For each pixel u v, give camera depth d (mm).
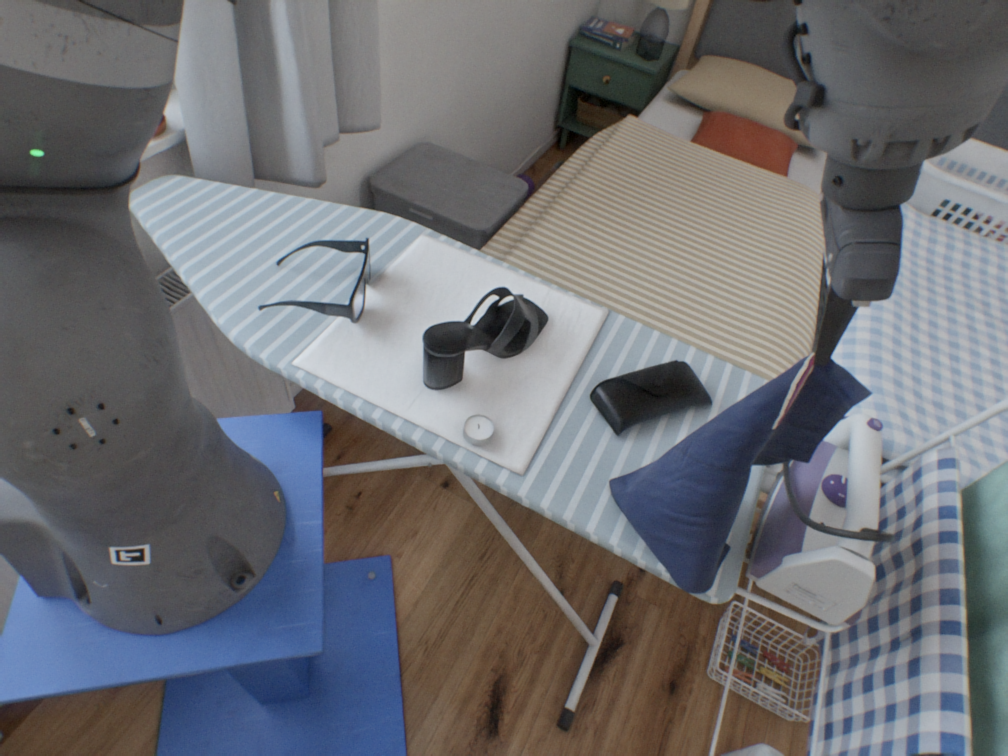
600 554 1585
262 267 868
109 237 409
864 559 564
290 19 887
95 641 602
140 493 461
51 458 370
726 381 853
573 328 875
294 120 1017
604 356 850
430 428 724
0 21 256
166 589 580
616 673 1393
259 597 655
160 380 407
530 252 1391
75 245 375
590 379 817
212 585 611
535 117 2639
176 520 537
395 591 1444
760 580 645
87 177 363
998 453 1164
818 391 503
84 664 587
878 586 934
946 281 1553
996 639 747
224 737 1189
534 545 1575
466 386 776
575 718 1318
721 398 830
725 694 1112
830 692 902
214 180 1048
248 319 798
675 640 1463
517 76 2258
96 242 391
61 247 367
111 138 322
